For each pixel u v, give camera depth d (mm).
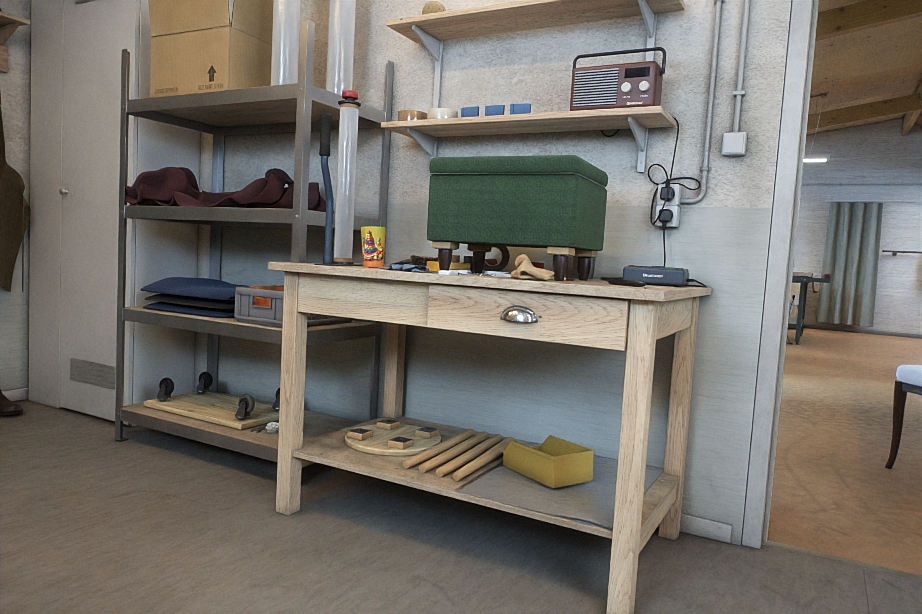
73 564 1711
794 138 1959
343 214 2114
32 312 3306
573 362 2314
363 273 1868
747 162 2019
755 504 2051
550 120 2115
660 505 1831
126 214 2685
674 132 2119
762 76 1990
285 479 2099
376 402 2720
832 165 10743
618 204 2216
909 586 1858
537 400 2386
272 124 2938
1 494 2138
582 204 1766
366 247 2087
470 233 1847
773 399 2014
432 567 1808
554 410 2356
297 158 2231
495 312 1701
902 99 8311
